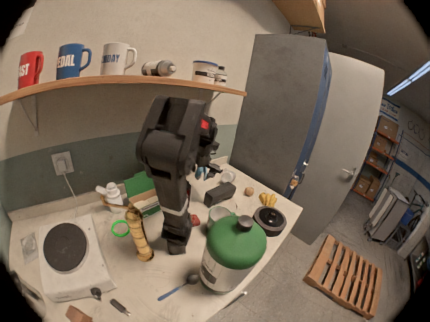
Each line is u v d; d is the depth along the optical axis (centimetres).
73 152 37.0
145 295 24.4
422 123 106.6
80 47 19.4
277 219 55.4
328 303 64.9
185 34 49.2
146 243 32.9
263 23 75.1
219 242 23.5
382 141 212.1
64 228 25.5
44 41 12.4
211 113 79.7
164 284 29.4
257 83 83.3
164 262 36.0
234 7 55.7
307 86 63.2
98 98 38.2
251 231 24.6
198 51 57.5
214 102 77.8
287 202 74.4
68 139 34.2
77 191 41.6
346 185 108.1
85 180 43.6
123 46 27.3
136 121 52.7
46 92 21.9
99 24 25.1
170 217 32.3
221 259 22.0
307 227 142.4
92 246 27.0
